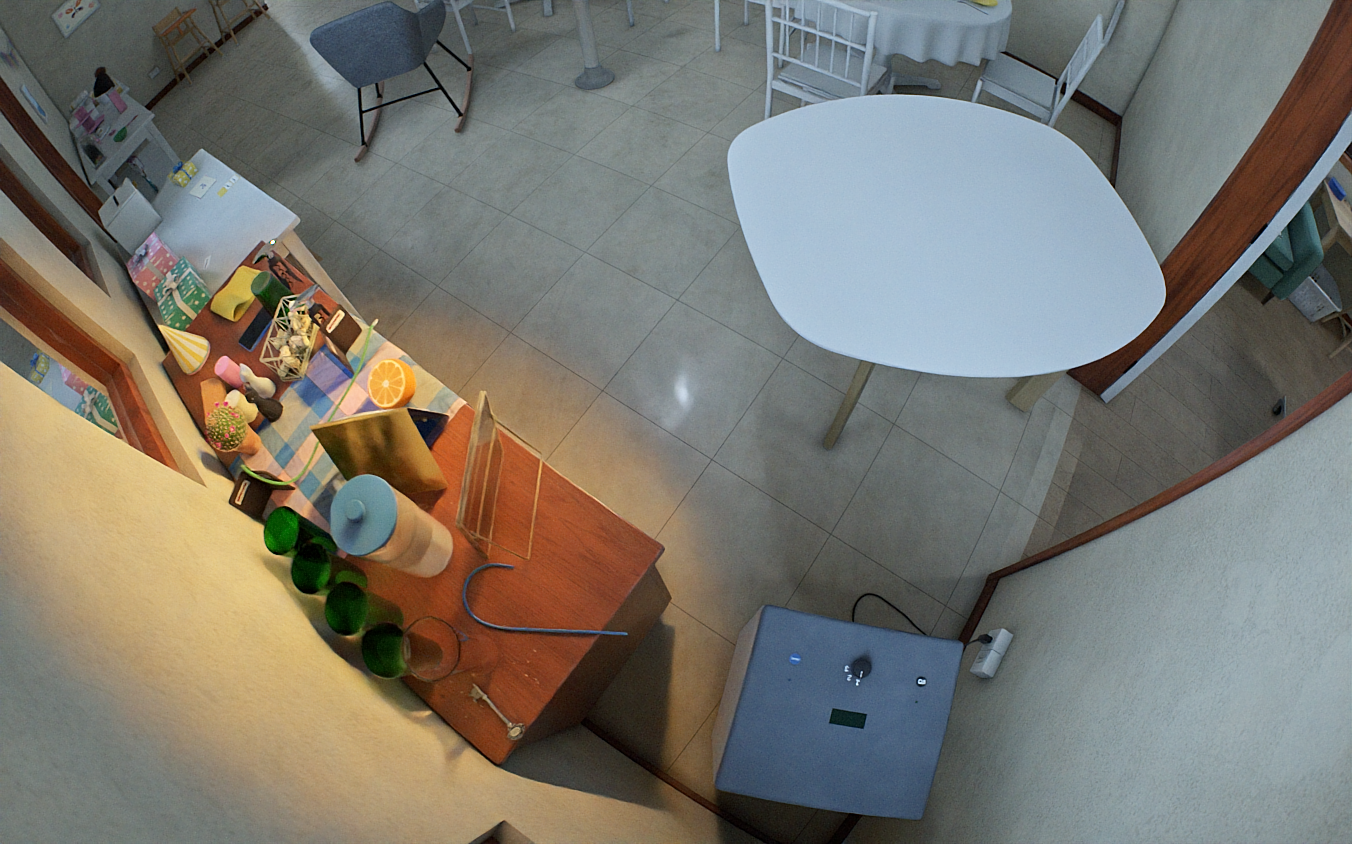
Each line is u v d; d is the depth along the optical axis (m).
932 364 1.185
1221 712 0.425
